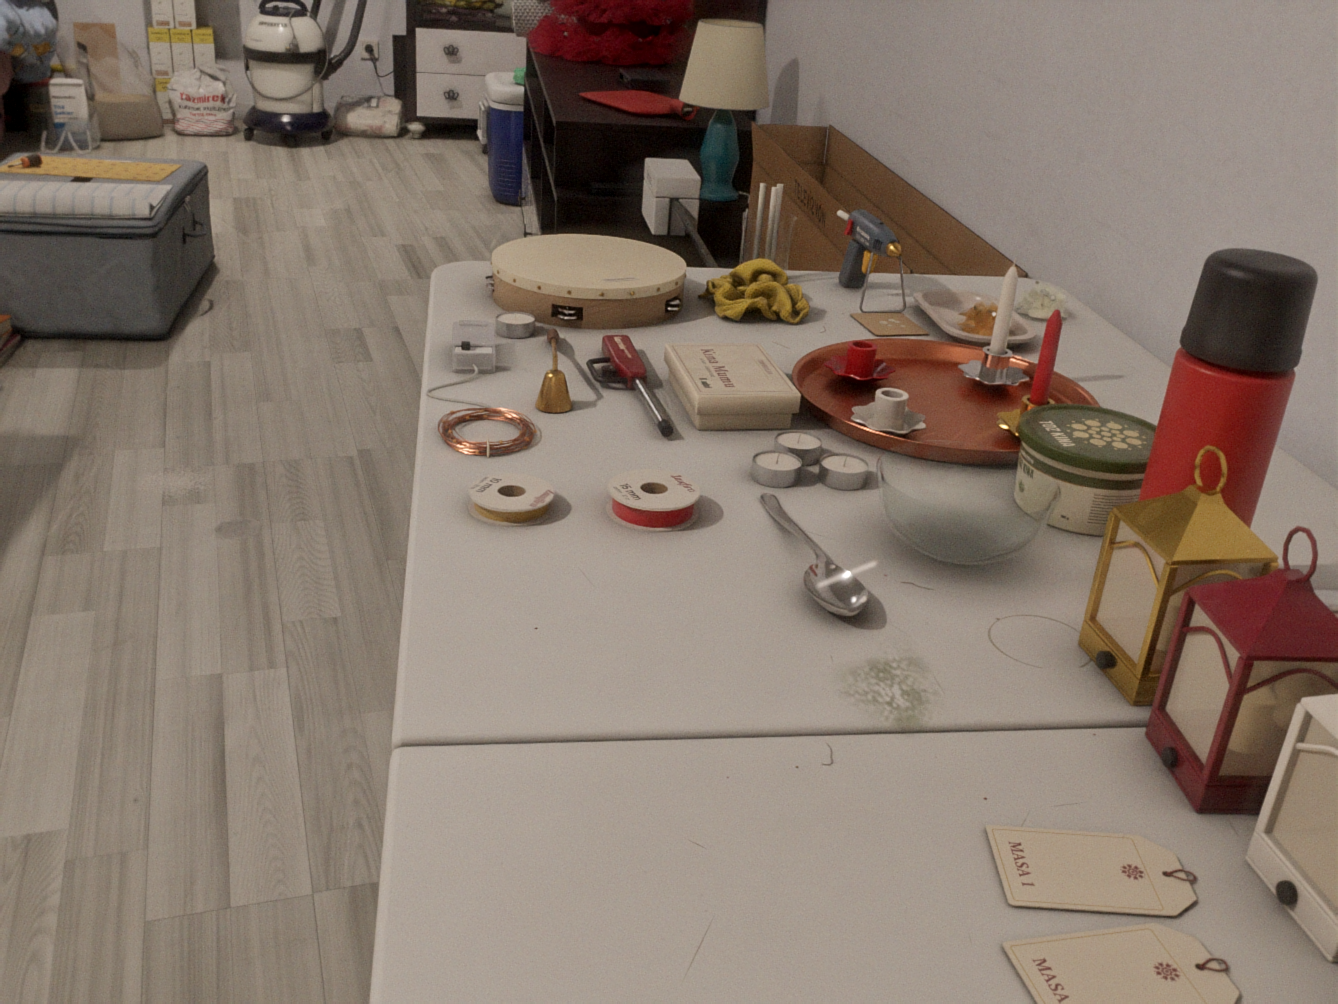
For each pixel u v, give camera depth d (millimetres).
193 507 2479
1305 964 574
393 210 4604
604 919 569
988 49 1851
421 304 3678
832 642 789
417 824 616
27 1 4722
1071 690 760
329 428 2857
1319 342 1132
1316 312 1136
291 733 1875
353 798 1757
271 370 3143
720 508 944
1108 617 780
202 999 1437
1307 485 1058
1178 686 697
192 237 3573
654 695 725
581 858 603
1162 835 647
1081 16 1571
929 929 577
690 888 590
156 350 3209
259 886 1598
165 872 1608
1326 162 1123
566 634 776
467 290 1370
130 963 1476
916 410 1144
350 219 4453
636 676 741
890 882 603
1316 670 632
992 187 1836
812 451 1019
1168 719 702
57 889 1570
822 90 2713
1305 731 596
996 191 1822
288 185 4826
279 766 1807
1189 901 602
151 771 1778
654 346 1252
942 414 1140
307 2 5762
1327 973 570
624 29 3734
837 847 622
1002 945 569
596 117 2919
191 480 2582
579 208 2830
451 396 1101
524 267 1311
